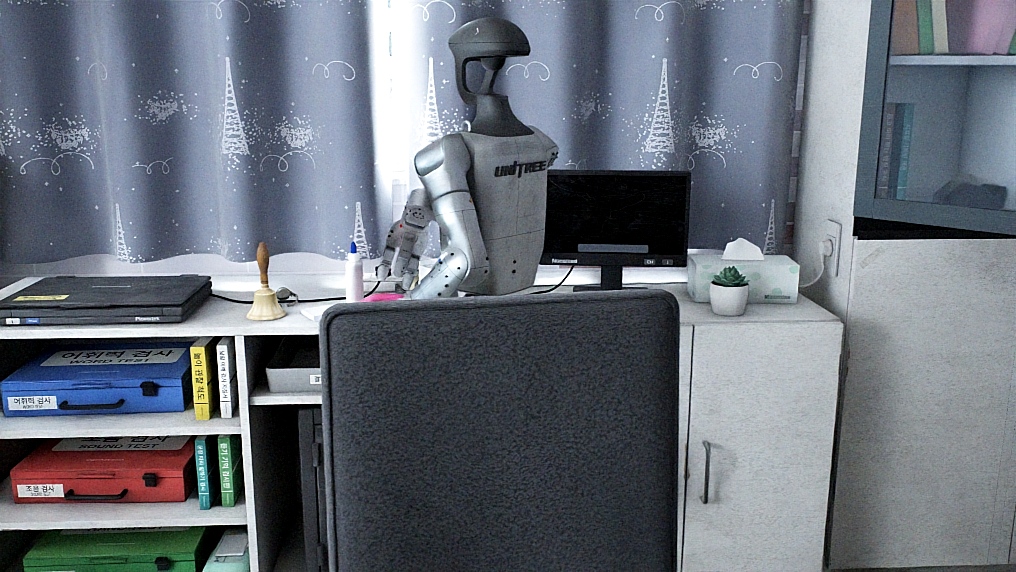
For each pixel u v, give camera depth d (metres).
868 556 2.227
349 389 1.041
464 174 1.533
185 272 2.398
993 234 2.062
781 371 1.967
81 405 1.983
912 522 2.213
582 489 1.109
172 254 2.299
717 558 2.059
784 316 1.988
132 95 2.145
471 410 1.075
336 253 2.262
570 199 2.101
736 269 1.995
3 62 2.103
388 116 2.302
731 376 1.963
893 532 2.216
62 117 2.221
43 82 2.165
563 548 1.113
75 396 2.012
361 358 1.038
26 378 2.012
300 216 2.342
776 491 2.030
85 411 2.021
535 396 1.087
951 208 1.885
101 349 2.223
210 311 2.022
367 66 2.180
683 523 2.045
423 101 2.229
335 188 2.223
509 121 1.621
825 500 2.042
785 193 2.381
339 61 2.145
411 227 1.948
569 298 1.084
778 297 2.092
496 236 1.608
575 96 2.214
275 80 2.248
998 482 2.202
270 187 2.279
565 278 2.199
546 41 2.178
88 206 2.304
